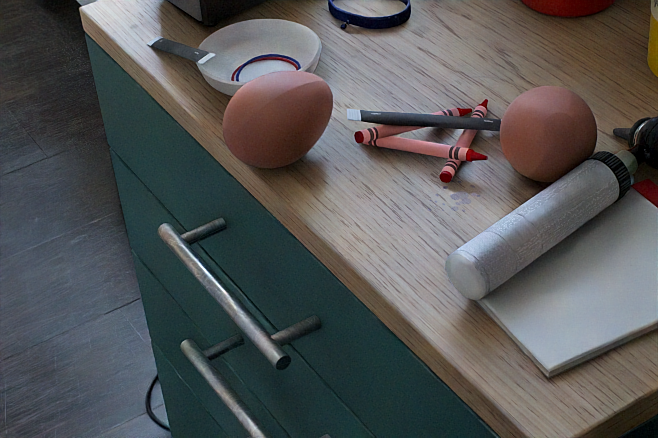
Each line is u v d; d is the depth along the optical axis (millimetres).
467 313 720
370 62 936
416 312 724
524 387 673
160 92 938
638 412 667
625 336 690
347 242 777
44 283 1731
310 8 1005
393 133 841
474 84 903
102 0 1040
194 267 886
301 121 808
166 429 1507
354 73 926
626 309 706
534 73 909
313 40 921
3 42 2254
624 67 907
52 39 2249
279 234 840
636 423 671
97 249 1780
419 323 717
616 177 759
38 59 2198
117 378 1579
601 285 723
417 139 856
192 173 947
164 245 1086
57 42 2239
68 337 1644
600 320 701
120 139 1077
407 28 970
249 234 890
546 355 683
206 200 943
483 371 684
